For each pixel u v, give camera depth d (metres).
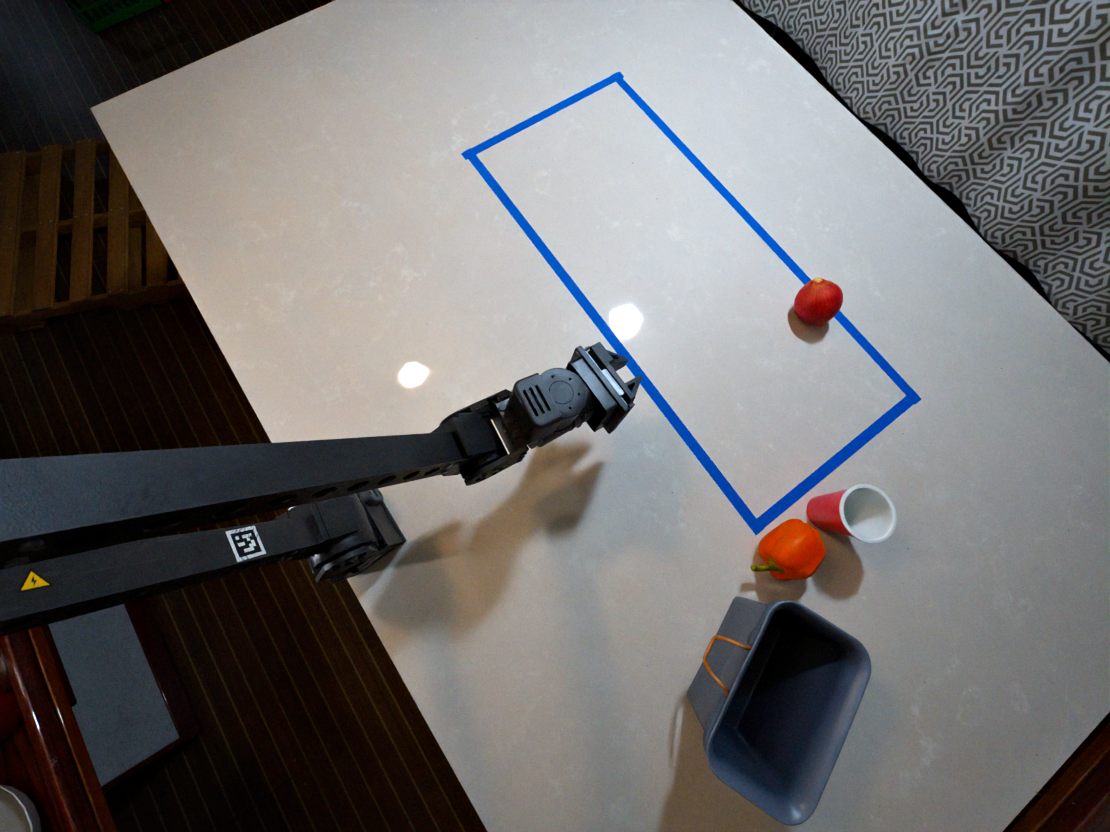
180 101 0.775
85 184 1.613
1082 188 0.620
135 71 1.892
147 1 1.954
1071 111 0.601
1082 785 0.570
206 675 1.321
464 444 0.379
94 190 1.623
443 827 1.244
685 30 0.855
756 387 0.671
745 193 0.761
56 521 0.146
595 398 0.474
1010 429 0.667
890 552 0.615
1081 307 0.692
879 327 0.704
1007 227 0.718
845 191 0.769
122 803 1.233
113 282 1.517
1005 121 0.657
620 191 0.754
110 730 1.082
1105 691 0.578
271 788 1.254
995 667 0.581
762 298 0.710
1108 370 0.698
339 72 0.802
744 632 0.514
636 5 0.868
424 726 1.306
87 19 1.888
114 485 0.164
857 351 0.692
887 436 0.658
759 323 0.699
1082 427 0.672
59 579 0.216
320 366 0.658
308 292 0.688
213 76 0.791
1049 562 0.618
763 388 0.671
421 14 0.844
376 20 0.837
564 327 0.687
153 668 1.263
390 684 1.331
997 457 0.655
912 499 0.635
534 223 0.733
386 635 0.569
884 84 0.752
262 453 0.223
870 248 0.741
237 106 0.776
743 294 0.711
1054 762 0.555
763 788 0.435
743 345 0.688
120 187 1.614
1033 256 0.724
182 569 0.275
